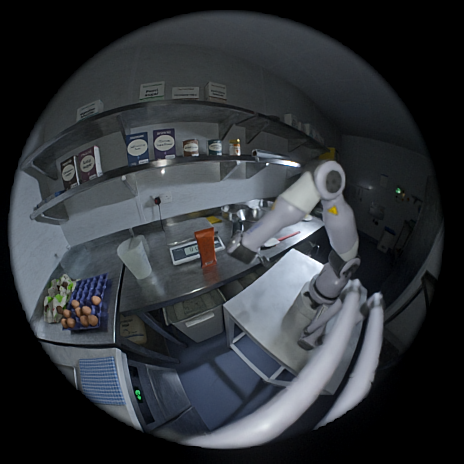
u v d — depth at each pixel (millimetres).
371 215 1680
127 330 583
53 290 198
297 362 173
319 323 147
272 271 488
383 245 1442
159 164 521
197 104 449
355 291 83
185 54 316
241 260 234
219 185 1046
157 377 285
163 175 795
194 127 730
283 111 957
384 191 1337
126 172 452
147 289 423
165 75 396
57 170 285
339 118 1176
